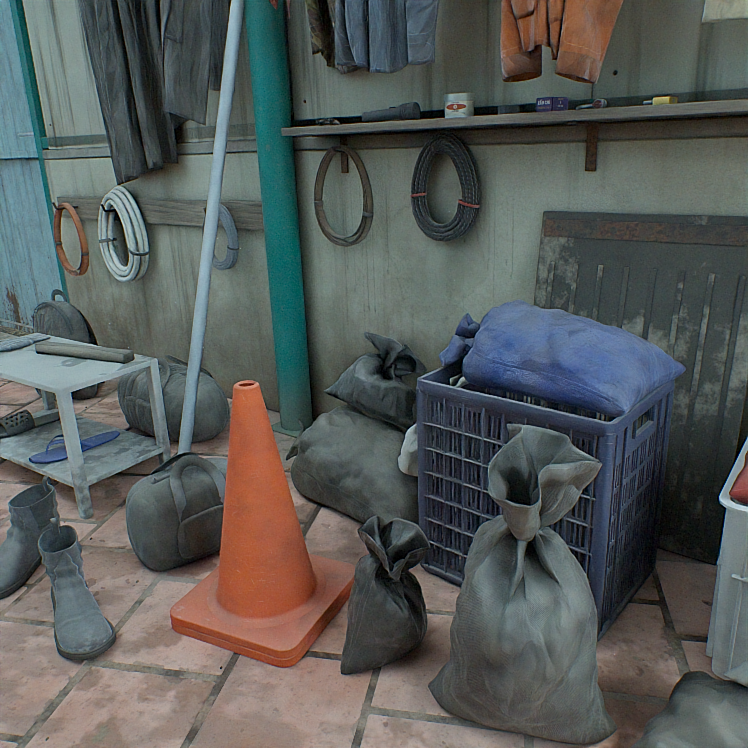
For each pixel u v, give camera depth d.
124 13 2.214
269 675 1.267
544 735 1.068
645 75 1.467
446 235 1.808
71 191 2.959
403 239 1.965
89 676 1.281
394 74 1.839
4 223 3.650
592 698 1.061
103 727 1.165
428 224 1.837
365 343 2.163
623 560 1.354
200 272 1.845
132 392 2.331
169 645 1.353
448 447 1.409
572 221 1.630
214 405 2.206
